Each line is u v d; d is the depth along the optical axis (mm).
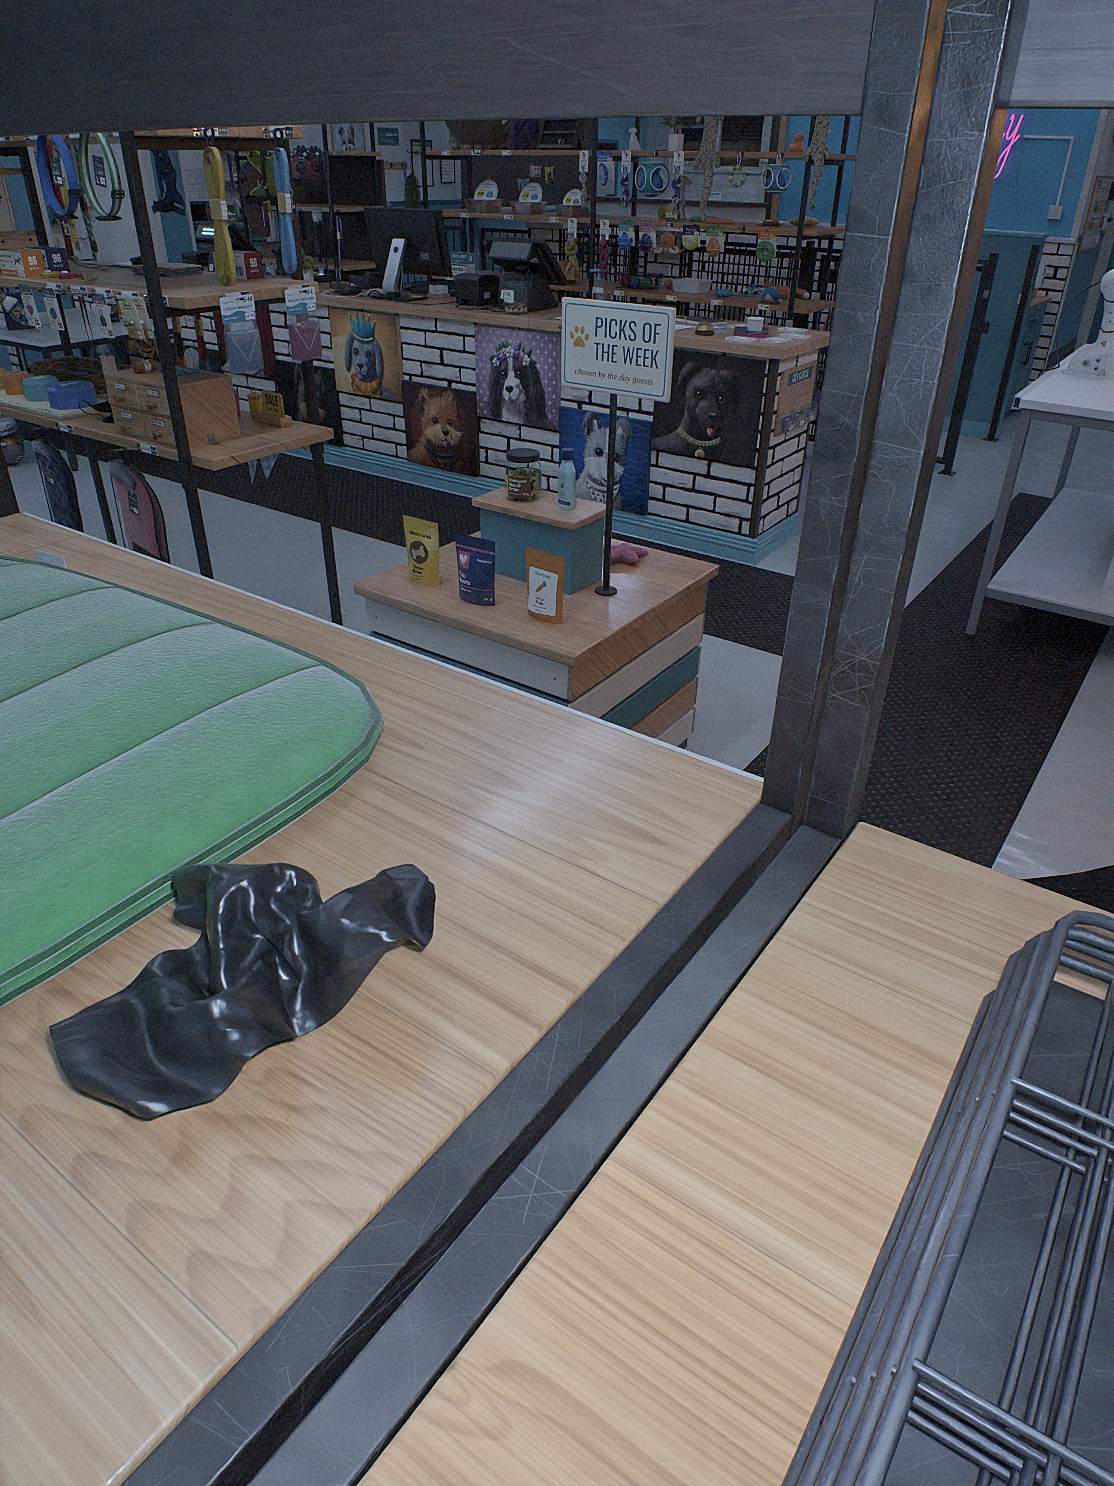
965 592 4059
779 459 4222
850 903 487
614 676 2387
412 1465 272
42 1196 385
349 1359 351
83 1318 344
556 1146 365
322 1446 277
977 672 3416
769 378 3893
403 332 4922
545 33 523
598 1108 381
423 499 5067
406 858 578
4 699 668
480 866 572
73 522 2867
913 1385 238
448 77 569
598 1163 361
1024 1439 242
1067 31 348
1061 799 2738
